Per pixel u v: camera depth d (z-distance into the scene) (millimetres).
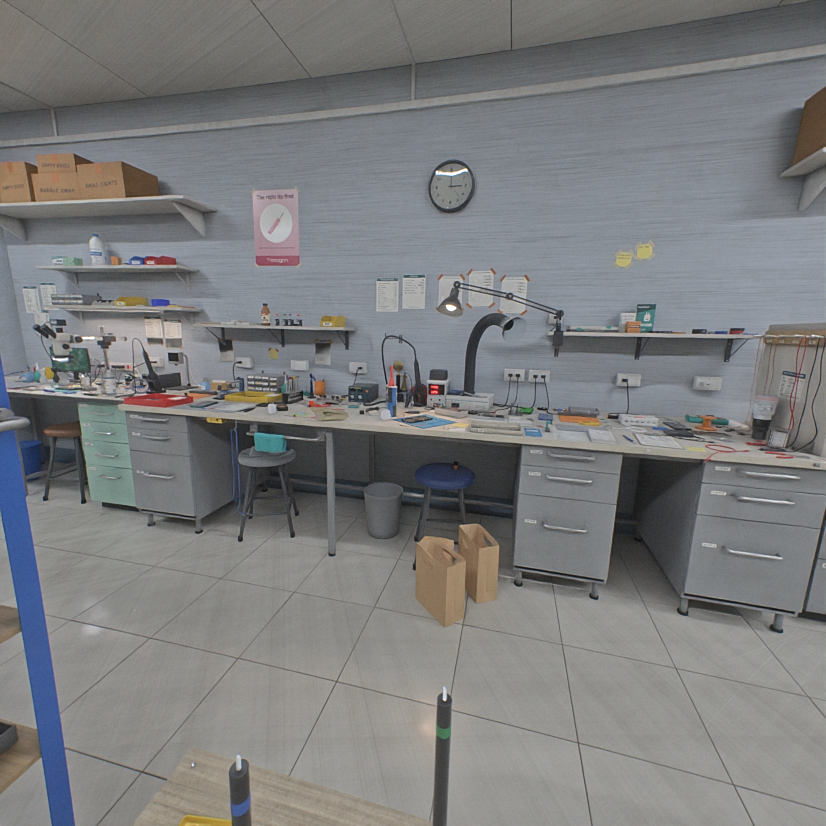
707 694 1439
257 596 1885
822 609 1768
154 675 1460
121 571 2063
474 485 2746
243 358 2960
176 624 1704
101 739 1241
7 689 1407
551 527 1824
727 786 1155
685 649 1637
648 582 2066
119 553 2222
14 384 2956
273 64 2401
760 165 2069
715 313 2228
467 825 1043
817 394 1645
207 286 2962
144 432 2341
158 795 773
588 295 2361
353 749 1216
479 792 1115
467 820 1053
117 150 2933
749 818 1085
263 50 2286
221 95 2674
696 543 1723
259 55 2328
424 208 2493
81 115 2950
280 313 2861
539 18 2014
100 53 2374
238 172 2743
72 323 3325
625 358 2375
